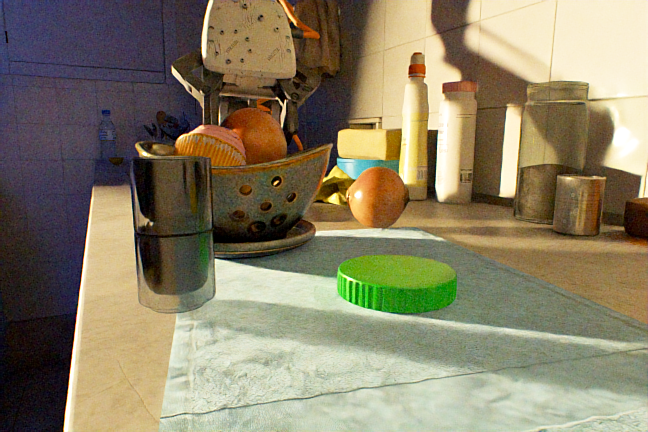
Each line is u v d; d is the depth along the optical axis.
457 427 0.167
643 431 0.166
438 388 0.194
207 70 0.507
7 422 1.650
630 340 0.243
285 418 0.172
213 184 0.355
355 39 1.169
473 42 0.809
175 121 2.017
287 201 0.385
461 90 0.749
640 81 0.566
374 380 0.200
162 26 2.086
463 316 0.274
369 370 0.208
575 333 0.251
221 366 0.211
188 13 2.113
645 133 0.565
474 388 0.194
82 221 2.046
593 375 0.206
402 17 0.988
